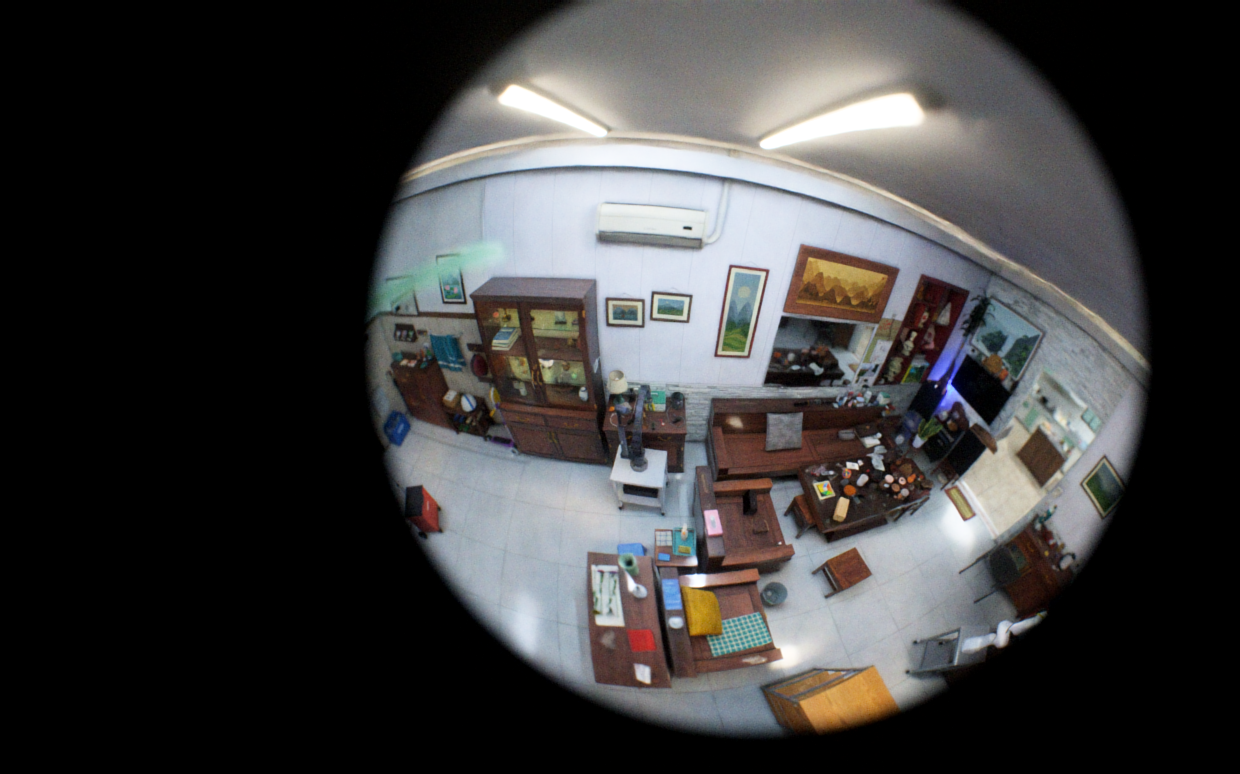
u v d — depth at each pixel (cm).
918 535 258.7
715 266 231.4
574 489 232.0
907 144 66.9
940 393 351.0
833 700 59.9
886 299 285.7
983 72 17.1
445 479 155.8
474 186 130.0
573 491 229.6
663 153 154.2
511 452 233.0
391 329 137.8
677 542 189.6
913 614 168.5
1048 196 40.8
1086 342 171.1
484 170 112.9
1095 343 158.2
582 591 147.2
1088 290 96.2
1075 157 18.3
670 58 38.6
